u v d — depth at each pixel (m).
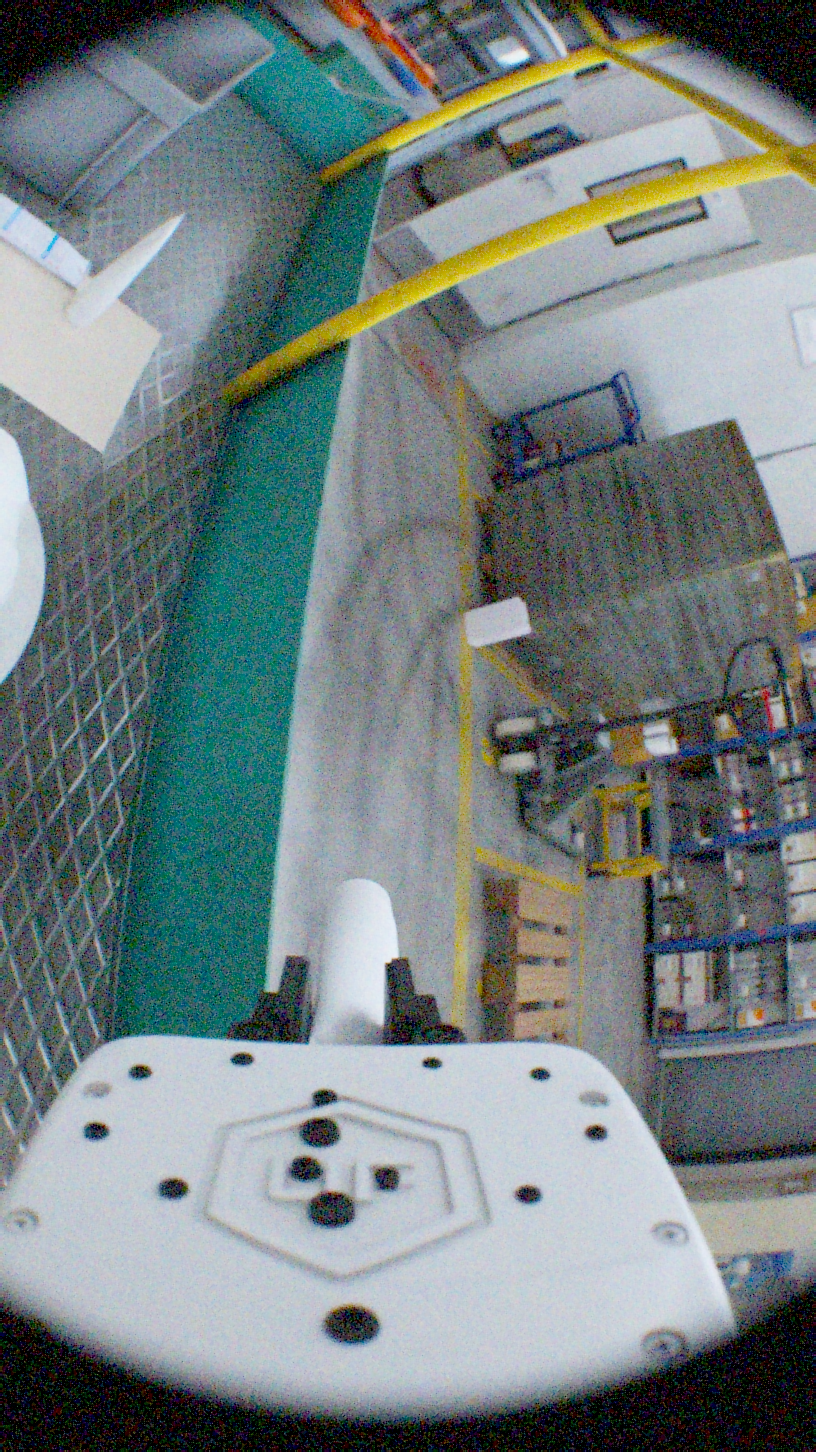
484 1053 0.106
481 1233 0.058
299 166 0.828
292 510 0.454
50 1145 0.068
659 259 2.789
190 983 0.336
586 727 2.472
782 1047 3.811
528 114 2.234
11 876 0.331
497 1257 0.053
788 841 3.987
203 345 0.566
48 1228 0.050
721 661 2.885
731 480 2.360
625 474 2.697
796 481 3.887
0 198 0.331
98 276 0.394
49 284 0.406
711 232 2.534
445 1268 0.052
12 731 0.354
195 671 0.446
